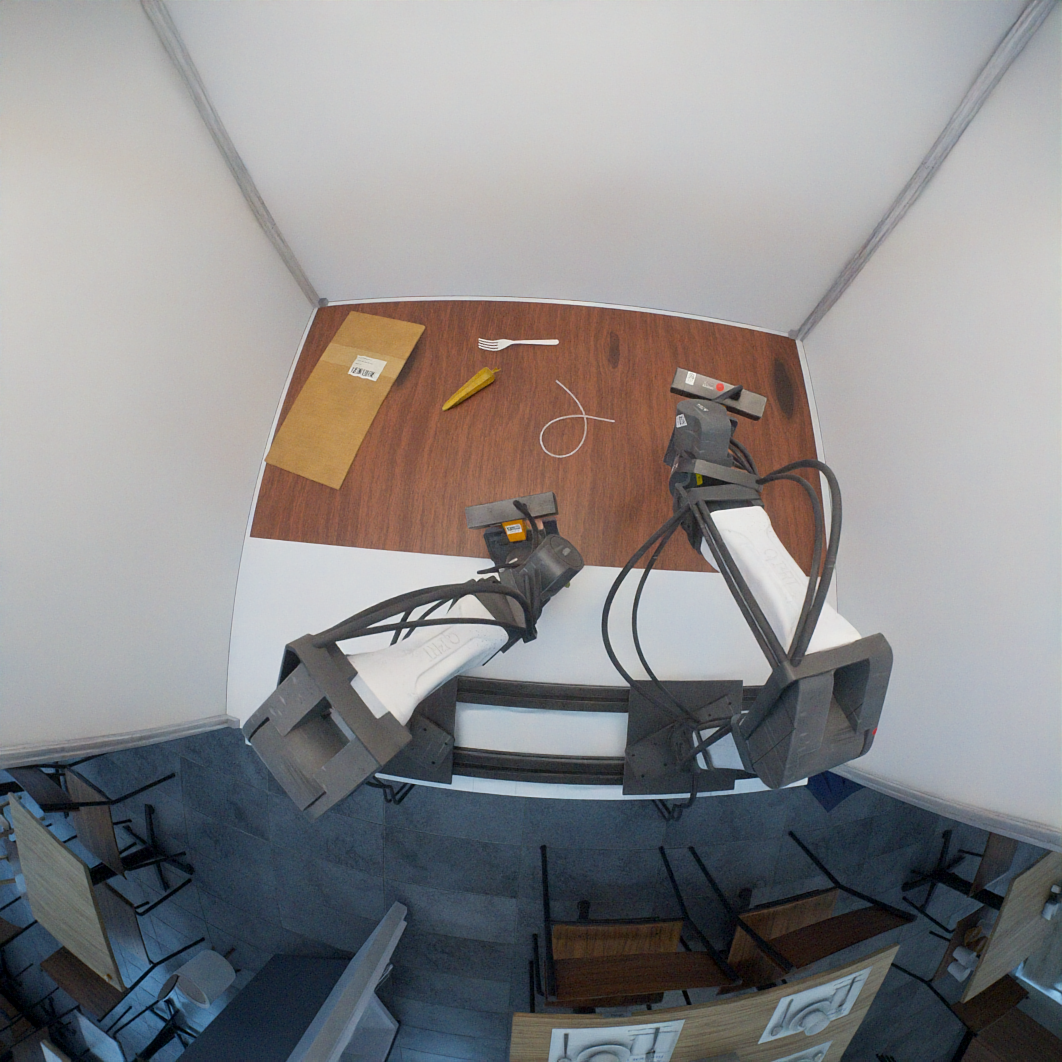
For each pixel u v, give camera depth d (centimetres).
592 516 75.7
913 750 46.0
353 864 130.3
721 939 124.6
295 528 73.4
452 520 74.8
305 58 29.2
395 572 72.5
